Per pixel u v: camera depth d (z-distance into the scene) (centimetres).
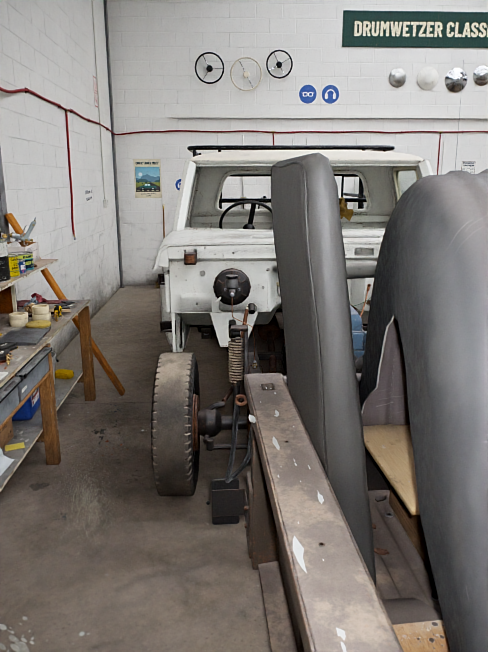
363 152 383.6
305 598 74.9
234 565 251.6
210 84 853.6
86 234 681.1
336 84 862.4
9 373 262.3
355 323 259.8
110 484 318.9
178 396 274.2
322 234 98.6
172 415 270.6
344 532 88.9
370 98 870.3
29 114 480.2
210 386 470.1
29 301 398.5
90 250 700.8
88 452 356.6
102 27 796.4
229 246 336.5
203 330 609.8
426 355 81.1
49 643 209.4
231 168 467.9
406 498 120.5
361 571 80.0
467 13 846.0
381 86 866.9
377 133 883.7
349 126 878.9
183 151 875.5
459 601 68.0
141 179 882.3
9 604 228.8
